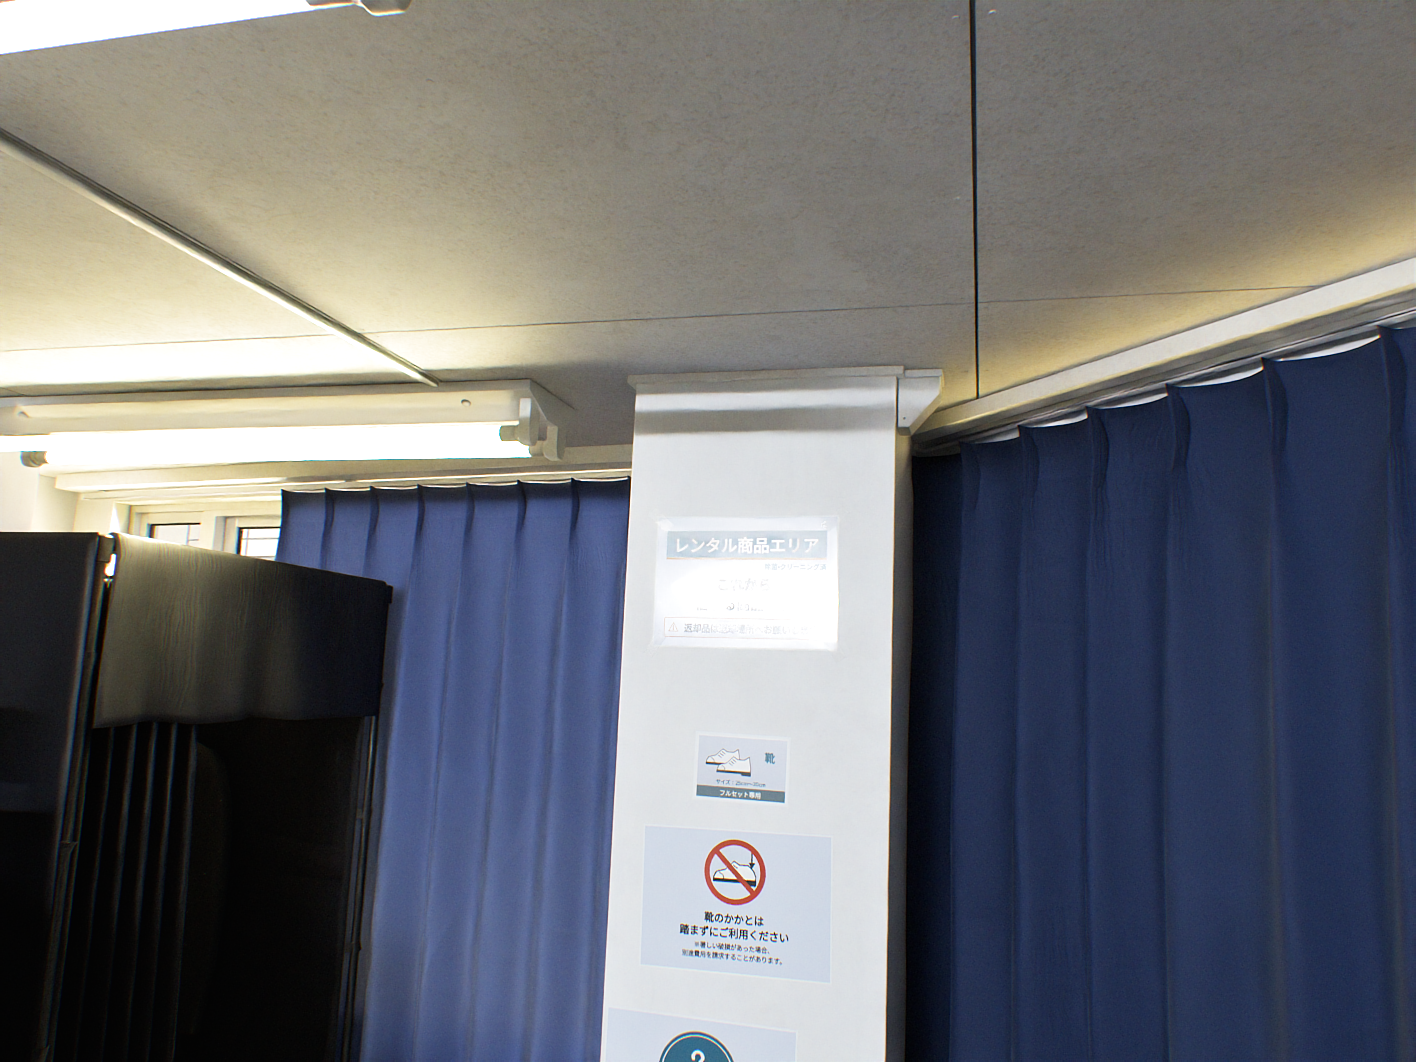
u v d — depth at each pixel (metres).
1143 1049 1.531
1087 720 1.612
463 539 2.563
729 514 1.757
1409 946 1.166
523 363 1.788
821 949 1.613
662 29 0.848
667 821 1.705
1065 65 0.874
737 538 1.746
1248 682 1.437
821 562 1.704
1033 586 1.772
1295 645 1.341
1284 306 1.360
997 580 1.900
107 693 1.755
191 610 1.939
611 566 2.449
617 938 1.697
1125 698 1.604
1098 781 1.591
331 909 2.485
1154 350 1.542
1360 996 1.264
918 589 2.048
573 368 1.805
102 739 1.793
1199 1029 1.405
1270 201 1.097
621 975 1.686
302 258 1.363
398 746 2.532
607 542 2.460
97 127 1.045
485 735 2.515
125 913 1.839
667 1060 1.647
